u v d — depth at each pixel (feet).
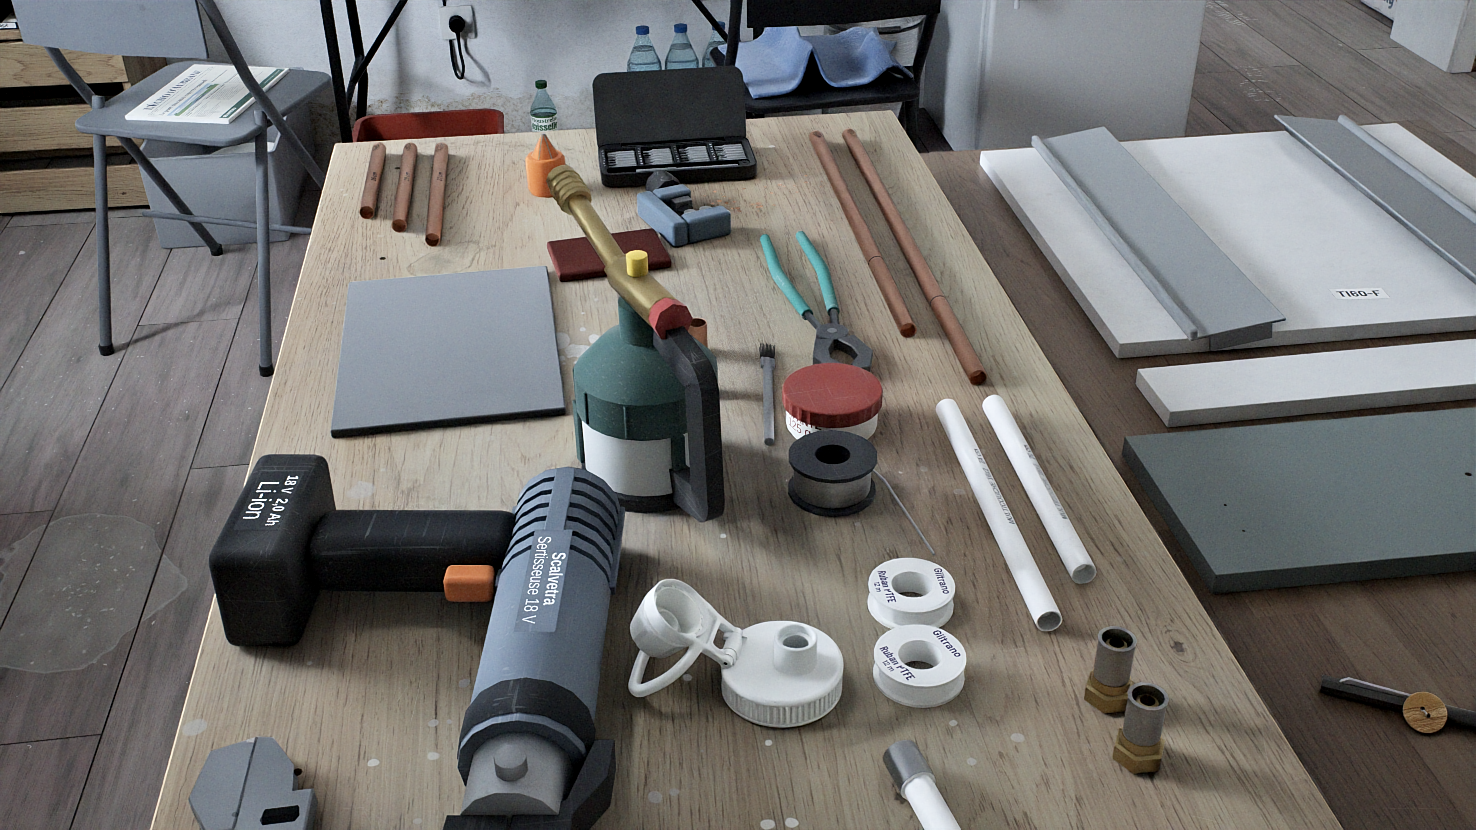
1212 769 2.542
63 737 6.600
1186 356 4.273
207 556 7.704
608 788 2.369
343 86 10.636
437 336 3.842
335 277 4.192
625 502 3.193
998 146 11.206
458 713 2.683
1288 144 5.484
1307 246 4.754
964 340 3.740
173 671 6.955
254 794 2.469
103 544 7.808
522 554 2.756
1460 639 3.219
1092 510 3.185
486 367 3.701
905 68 9.310
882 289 4.015
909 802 2.486
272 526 2.792
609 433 3.112
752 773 2.547
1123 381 4.159
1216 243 4.784
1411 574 3.400
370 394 3.598
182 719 2.683
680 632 2.646
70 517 8.020
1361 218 4.926
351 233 4.441
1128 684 2.643
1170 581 2.976
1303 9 15.339
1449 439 3.779
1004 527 3.057
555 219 4.507
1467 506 3.533
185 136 8.743
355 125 11.782
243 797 2.461
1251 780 2.519
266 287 9.129
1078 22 10.767
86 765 6.452
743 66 9.589
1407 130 5.717
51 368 9.397
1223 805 2.473
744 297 4.052
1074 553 2.979
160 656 7.047
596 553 2.794
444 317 3.930
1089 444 3.405
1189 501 3.565
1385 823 2.784
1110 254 4.729
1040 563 3.031
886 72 9.523
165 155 11.192
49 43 8.453
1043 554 3.056
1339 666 3.150
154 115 8.968
